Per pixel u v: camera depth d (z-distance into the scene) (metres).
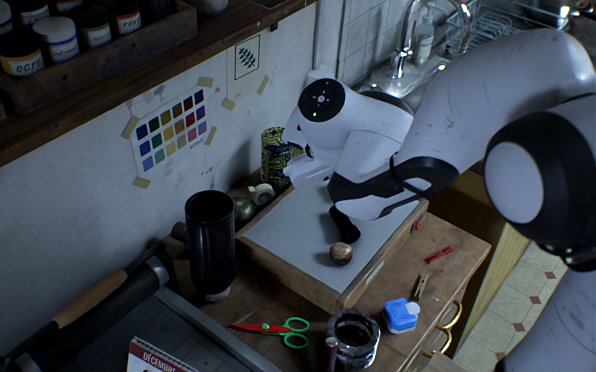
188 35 0.907
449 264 1.344
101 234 1.198
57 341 1.008
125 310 1.095
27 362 0.975
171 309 1.183
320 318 1.216
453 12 2.181
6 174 0.954
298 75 1.533
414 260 1.347
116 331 1.135
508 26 2.075
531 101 0.539
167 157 1.253
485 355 2.152
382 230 1.327
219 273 1.157
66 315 0.994
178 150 1.272
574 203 0.453
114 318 1.079
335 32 1.589
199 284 1.182
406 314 1.196
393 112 0.843
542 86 0.532
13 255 1.040
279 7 1.009
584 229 0.465
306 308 1.233
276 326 1.188
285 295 1.256
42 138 0.729
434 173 0.679
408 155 0.693
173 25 0.873
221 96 1.312
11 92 0.729
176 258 1.319
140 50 0.845
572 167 0.448
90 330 1.044
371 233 1.319
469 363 2.124
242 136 1.448
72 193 1.086
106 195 1.159
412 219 1.358
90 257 1.202
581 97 0.532
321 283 1.205
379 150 0.831
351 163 0.837
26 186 0.996
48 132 0.732
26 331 1.149
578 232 0.467
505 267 2.063
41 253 1.091
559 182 0.451
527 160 0.464
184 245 1.310
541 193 0.460
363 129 0.846
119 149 1.132
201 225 1.068
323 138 0.867
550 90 0.532
